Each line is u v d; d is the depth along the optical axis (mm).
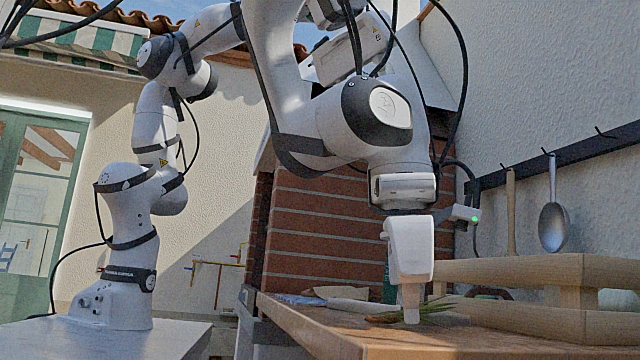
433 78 1504
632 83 756
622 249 733
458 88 1409
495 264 573
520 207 1025
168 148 1024
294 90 548
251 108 3814
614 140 750
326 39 809
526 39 1086
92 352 638
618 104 782
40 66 3382
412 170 498
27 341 650
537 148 994
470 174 522
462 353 336
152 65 951
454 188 1326
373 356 317
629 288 446
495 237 1105
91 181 3328
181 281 3347
